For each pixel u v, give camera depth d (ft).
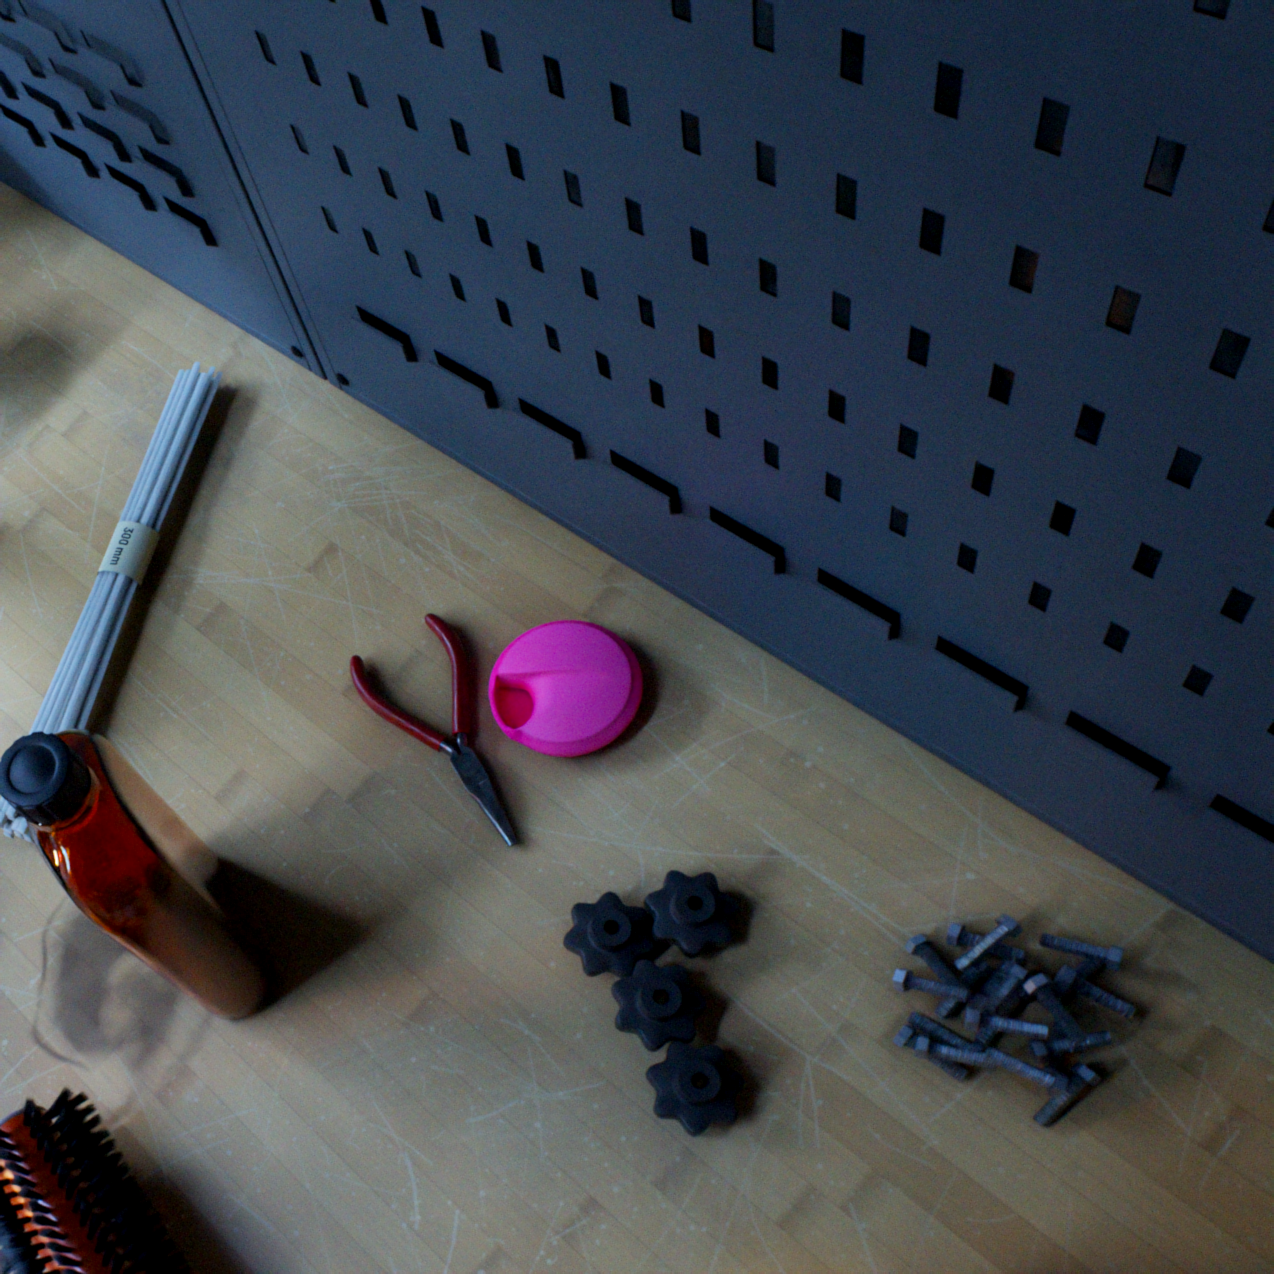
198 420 2.846
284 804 2.496
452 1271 2.099
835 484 2.311
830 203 1.395
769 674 2.296
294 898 2.419
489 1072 2.195
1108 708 1.719
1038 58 1.103
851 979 2.074
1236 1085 1.866
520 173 2.279
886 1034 2.029
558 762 2.357
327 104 1.968
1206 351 1.202
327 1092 2.267
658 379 1.891
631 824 2.274
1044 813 2.040
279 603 2.666
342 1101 2.254
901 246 1.370
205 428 2.894
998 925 1.995
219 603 2.711
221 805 2.537
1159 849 1.886
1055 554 1.563
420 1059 2.239
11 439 3.063
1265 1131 1.836
